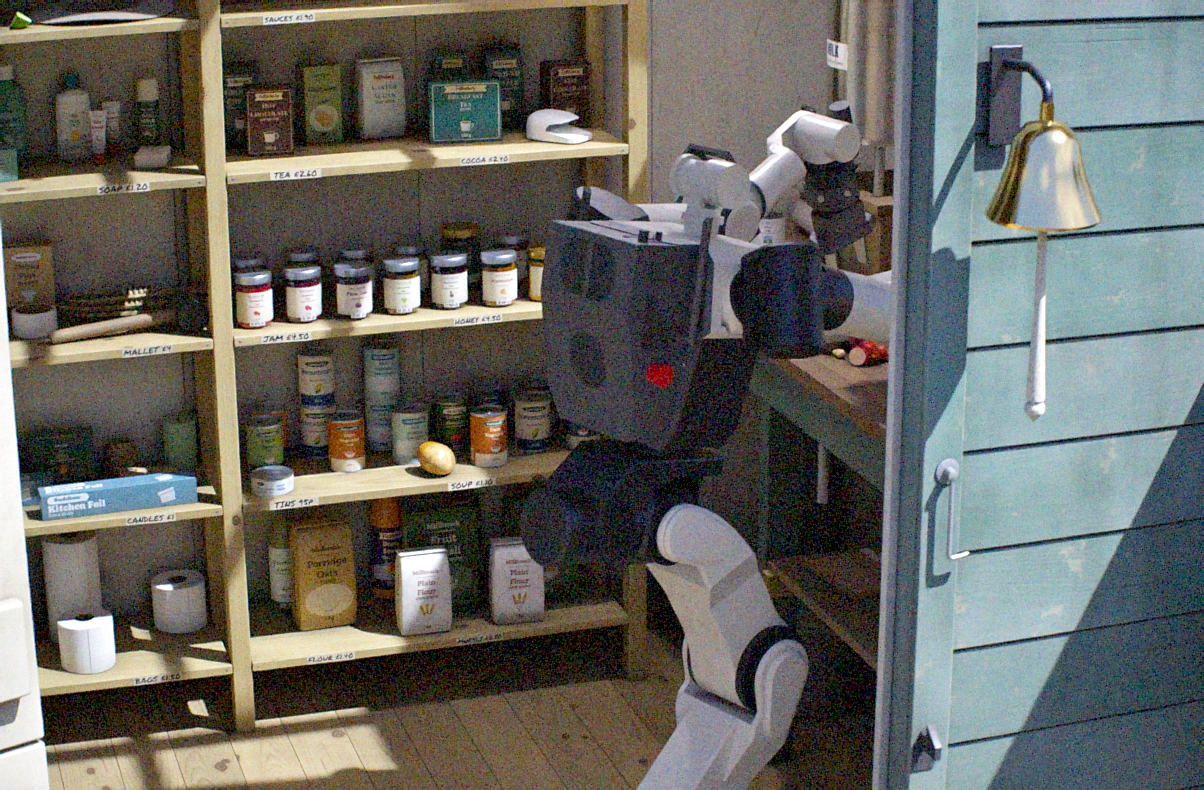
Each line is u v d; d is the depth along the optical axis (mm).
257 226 4819
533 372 5100
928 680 2693
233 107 4652
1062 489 2699
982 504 2670
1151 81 2588
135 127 4682
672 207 3714
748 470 5329
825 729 4776
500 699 4928
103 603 4939
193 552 4971
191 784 4540
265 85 4586
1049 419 2666
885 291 3394
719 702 3751
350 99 4806
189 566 4977
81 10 4341
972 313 2596
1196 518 2771
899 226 2582
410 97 4845
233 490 4615
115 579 4933
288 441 4899
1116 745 2831
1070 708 2790
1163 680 2824
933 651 2684
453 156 4570
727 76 5049
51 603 4787
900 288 2603
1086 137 2583
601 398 3366
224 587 4965
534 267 4737
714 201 3401
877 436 3811
